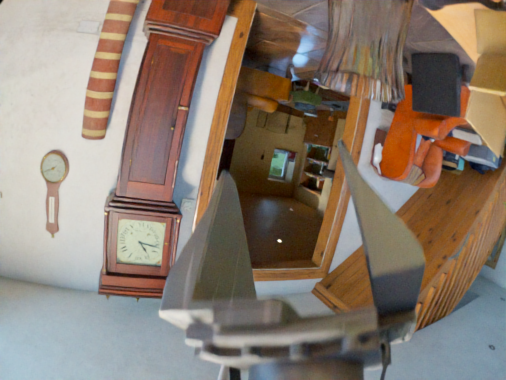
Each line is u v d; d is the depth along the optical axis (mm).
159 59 1411
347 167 132
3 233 1364
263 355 105
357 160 2426
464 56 1479
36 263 1526
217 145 1890
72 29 1279
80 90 1433
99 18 1339
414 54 1808
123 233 1570
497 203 2416
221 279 142
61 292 1587
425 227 2475
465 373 1401
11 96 1203
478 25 229
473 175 2614
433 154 2446
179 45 1438
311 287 2607
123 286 1582
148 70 1409
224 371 133
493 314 2373
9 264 1417
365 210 113
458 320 2263
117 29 1177
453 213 2397
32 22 1111
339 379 99
